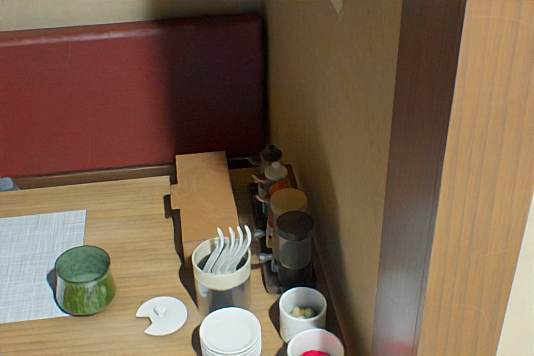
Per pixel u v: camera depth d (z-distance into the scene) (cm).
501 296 75.9
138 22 182.5
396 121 78.1
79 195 147.6
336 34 108.2
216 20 182.9
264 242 134.7
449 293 74.5
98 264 124.1
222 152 147.8
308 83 135.2
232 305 117.8
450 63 61.2
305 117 142.0
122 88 186.7
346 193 111.9
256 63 188.5
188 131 196.7
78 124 190.5
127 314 121.4
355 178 105.0
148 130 194.7
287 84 161.1
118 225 139.9
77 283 115.8
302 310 117.5
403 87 74.6
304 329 112.3
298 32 140.6
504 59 60.0
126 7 183.5
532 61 60.5
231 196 136.1
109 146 195.6
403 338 83.6
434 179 67.9
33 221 140.8
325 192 128.9
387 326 90.3
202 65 186.5
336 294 128.0
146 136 195.6
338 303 126.9
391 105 83.7
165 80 187.3
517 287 77.3
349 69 102.2
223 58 186.3
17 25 181.8
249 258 116.9
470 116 62.7
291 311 118.0
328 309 121.8
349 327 119.5
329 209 126.8
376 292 94.1
